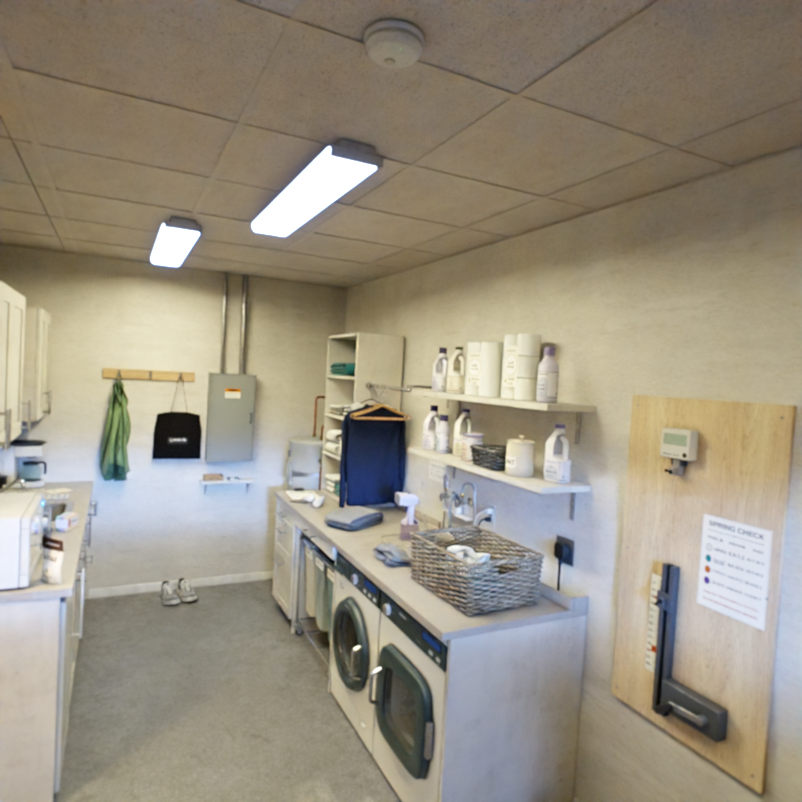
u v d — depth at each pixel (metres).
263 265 4.256
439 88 1.516
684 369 2.074
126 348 4.417
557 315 2.685
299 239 3.342
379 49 1.273
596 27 1.221
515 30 1.247
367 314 4.739
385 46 1.260
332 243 3.413
